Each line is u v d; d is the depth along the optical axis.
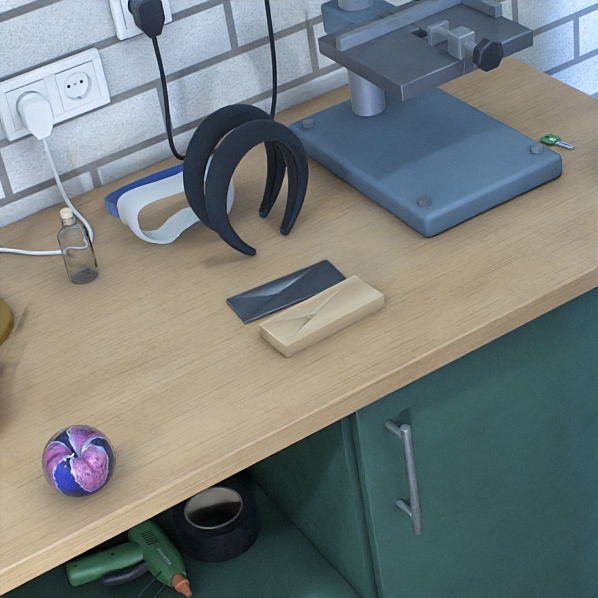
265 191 1.811
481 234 1.714
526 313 1.596
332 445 1.645
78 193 1.938
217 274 1.724
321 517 1.796
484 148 1.813
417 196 1.741
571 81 2.350
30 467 1.475
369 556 1.725
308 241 1.756
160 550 1.857
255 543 1.891
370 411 1.576
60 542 1.379
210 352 1.595
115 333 1.653
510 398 1.699
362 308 1.599
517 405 1.712
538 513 1.839
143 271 1.754
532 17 2.238
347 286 1.633
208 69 1.958
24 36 1.789
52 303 1.724
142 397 1.545
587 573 1.967
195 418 1.503
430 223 1.706
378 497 1.652
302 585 1.817
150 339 1.633
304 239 1.761
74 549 1.392
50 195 1.916
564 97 1.965
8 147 1.849
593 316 1.712
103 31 1.845
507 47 1.696
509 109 1.960
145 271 1.753
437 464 1.682
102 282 1.746
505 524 1.811
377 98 1.919
